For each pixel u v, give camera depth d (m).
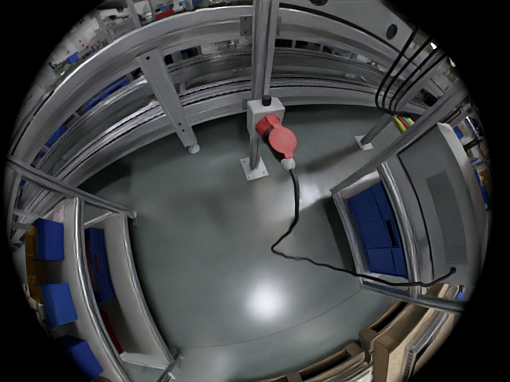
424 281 0.194
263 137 0.380
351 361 0.339
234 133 0.899
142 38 0.203
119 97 0.715
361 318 0.533
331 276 0.641
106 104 0.711
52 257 0.180
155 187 0.789
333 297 0.601
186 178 0.805
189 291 0.620
